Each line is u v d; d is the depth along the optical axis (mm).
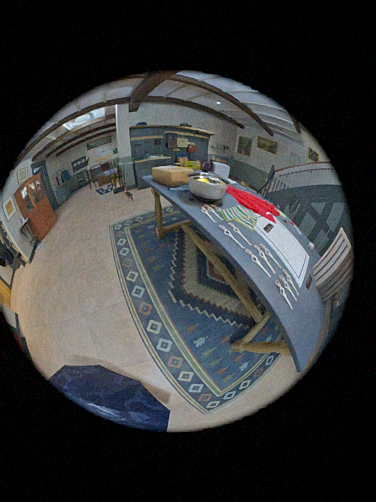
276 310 198
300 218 1465
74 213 2143
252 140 1937
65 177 2894
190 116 1523
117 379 374
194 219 440
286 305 198
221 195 469
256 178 2924
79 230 1647
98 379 273
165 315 882
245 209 508
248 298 823
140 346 693
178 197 562
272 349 245
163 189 641
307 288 205
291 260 298
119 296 978
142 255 1286
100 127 1668
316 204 801
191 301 962
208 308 913
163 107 1108
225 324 802
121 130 1307
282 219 515
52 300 790
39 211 1263
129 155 1952
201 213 464
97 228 1642
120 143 1587
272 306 209
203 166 2987
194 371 537
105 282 1061
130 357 612
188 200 540
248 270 289
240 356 567
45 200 1481
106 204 2199
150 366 574
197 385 427
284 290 231
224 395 274
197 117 1577
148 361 605
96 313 836
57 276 1028
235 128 2010
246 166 2994
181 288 1045
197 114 1473
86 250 1339
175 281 1091
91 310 846
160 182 721
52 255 1264
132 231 1549
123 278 1098
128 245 1383
